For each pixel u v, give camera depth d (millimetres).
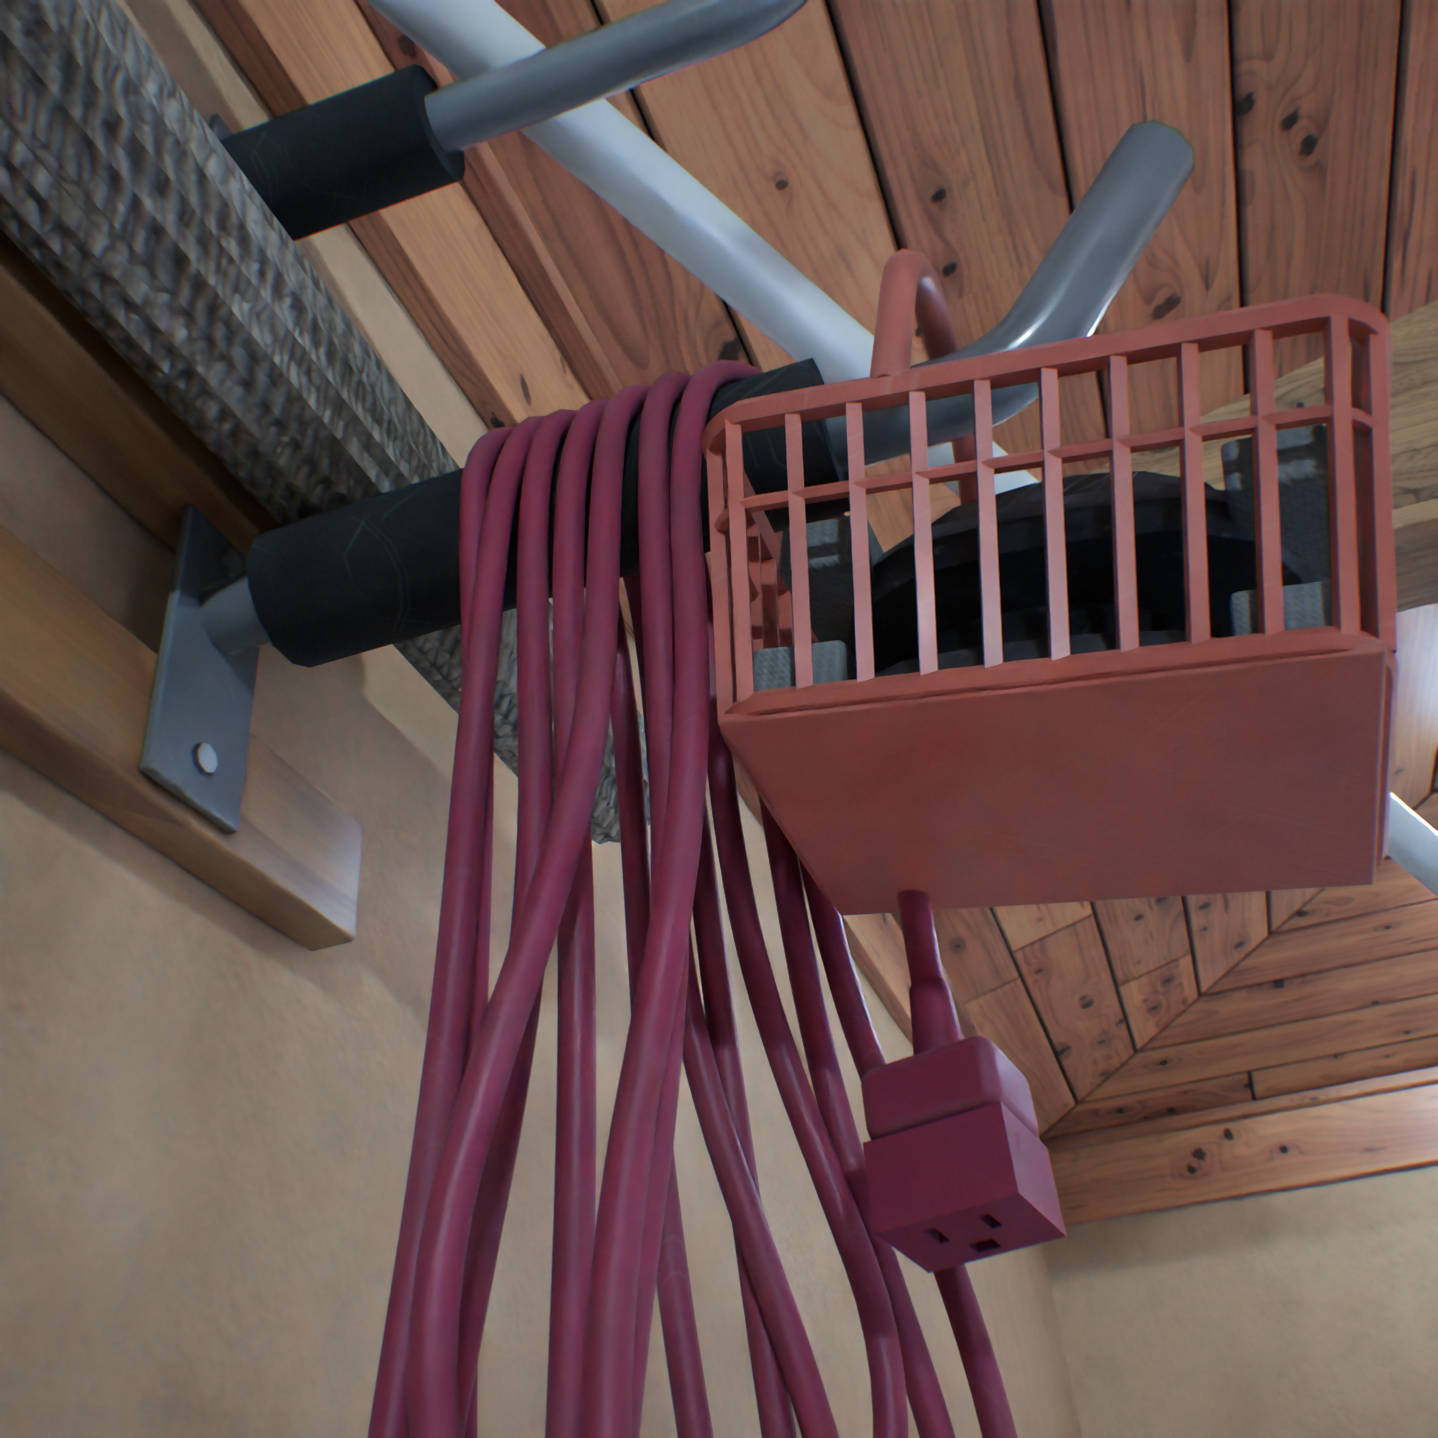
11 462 426
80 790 410
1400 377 1225
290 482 453
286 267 416
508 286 892
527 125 580
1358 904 2245
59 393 429
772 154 933
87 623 409
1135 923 2084
